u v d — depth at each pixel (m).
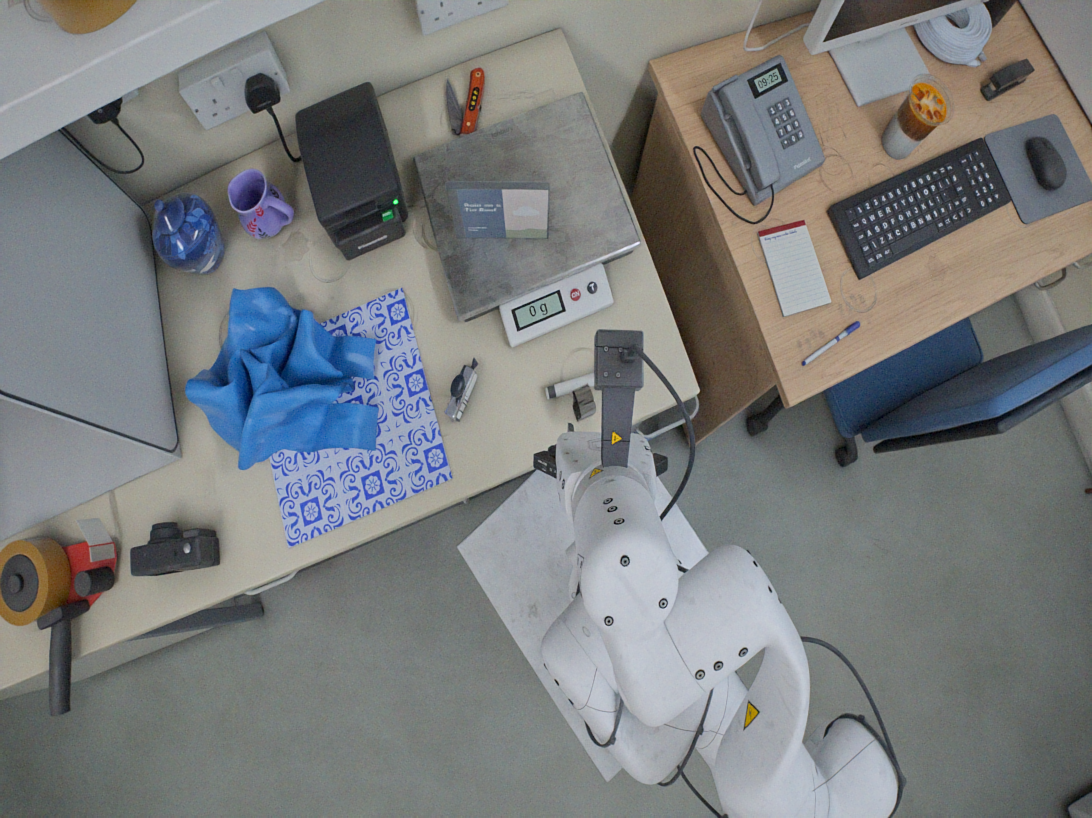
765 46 1.190
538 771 1.580
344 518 0.845
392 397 0.882
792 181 1.112
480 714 1.616
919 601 1.648
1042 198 1.113
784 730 0.452
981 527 1.688
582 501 0.503
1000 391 0.888
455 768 1.585
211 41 0.444
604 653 0.586
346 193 0.845
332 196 0.843
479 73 0.984
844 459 1.699
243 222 0.887
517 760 1.587
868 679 1.606
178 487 0.860
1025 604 1.634
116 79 0.431
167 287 0.931
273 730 1.609
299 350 0.827
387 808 1.562
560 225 0.894
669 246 1.457
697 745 0.638
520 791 1.569
